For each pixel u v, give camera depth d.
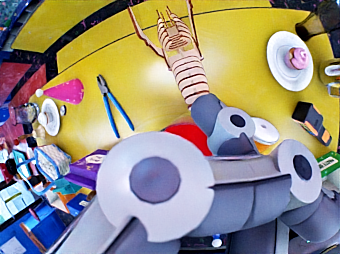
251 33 0.286
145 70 0.382
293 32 0.241
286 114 0.300
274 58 0.281
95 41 0.714
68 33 1.269
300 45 0.236
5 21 1.077
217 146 0.081
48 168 0.511
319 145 0.273
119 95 0.417
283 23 0.245
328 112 0.246
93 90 0.439
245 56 0.306
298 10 0.211
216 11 0.296
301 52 0.200
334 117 0.238
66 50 0.786
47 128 0.543
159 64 0.369
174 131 0.276
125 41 0.379
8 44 1.540
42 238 1.587
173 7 0.571
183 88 0.151
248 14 0.273
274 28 0.260
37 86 0.947
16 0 0.871
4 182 1.562
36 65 1.532
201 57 0.192
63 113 0.487
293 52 0.229
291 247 0.174
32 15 0.341
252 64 0.305
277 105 0.305
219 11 0.295
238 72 0.320
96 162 0.368
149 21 0.617
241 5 0.479
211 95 0.092
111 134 0.451
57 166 0.430
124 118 0.412
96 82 0.431
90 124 0.469
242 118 0.076
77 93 0.431
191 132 0.268
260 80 0.307
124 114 0.410
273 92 0.302
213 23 0.308
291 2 0.624
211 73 0.340
